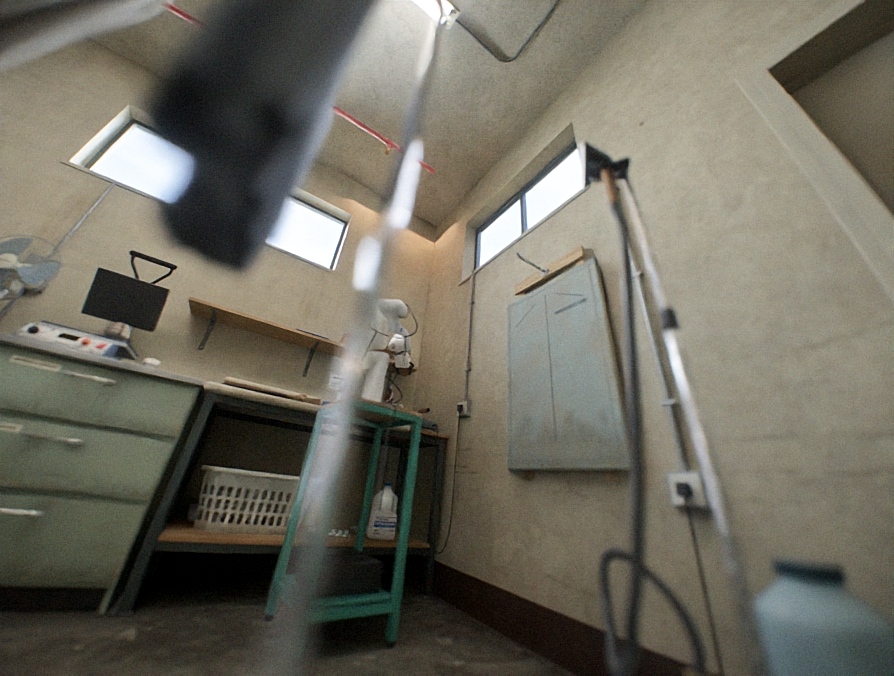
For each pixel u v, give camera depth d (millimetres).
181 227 259
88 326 1710
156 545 1178
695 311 1089
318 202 2940
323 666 935
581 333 1403
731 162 1143
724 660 755
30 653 774
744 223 1045
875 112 945
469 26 2037
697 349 1046
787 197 964
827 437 741
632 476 589
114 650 857
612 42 2003
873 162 919
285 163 343
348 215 3053
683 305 1129
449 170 3011
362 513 1541
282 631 195
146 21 2124
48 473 1079
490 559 1472
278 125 227
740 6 1304
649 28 1749
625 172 889
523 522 1391
